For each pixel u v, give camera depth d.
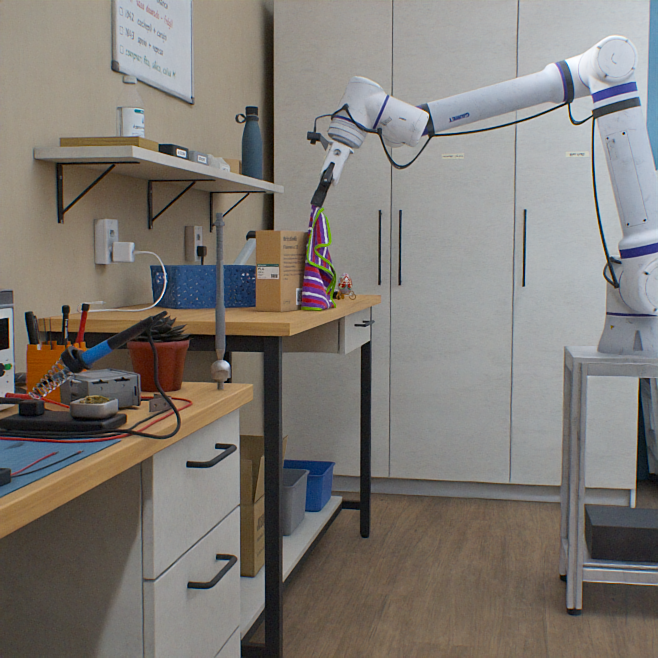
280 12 4.047
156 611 1.353
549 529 3.646
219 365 1.653
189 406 1.484
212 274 2.645
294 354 4.150
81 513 1.354
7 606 1.388
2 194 2.091
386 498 4.097
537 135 3.884
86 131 2.485
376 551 3.374
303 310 2.569
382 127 2.583
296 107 4.065
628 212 2.597
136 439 1.224
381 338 4.071
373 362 4.086
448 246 3.987
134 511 1.338
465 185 3.954
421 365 4.047
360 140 2.585
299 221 4.100
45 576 1.373
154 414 1.391
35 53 2.220
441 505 3.986
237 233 3.812
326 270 2.596
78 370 1.284
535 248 3.920
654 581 2.737
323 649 2.543
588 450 3.941
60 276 2.360
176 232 3.143
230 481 1.688
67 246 2.393
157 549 1.352
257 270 2.514
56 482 1.007
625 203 2.597
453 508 3.940
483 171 3.936
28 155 2.197
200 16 3.335
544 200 3.898
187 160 2.527
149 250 2.919
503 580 3.080
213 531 1.599
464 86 3.925
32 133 2.213
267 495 2.195
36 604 1.379
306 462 3.525
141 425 1.322
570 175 3.871
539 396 3.963
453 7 3.909
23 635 1.387
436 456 4.065
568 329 3.919
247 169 3.343
